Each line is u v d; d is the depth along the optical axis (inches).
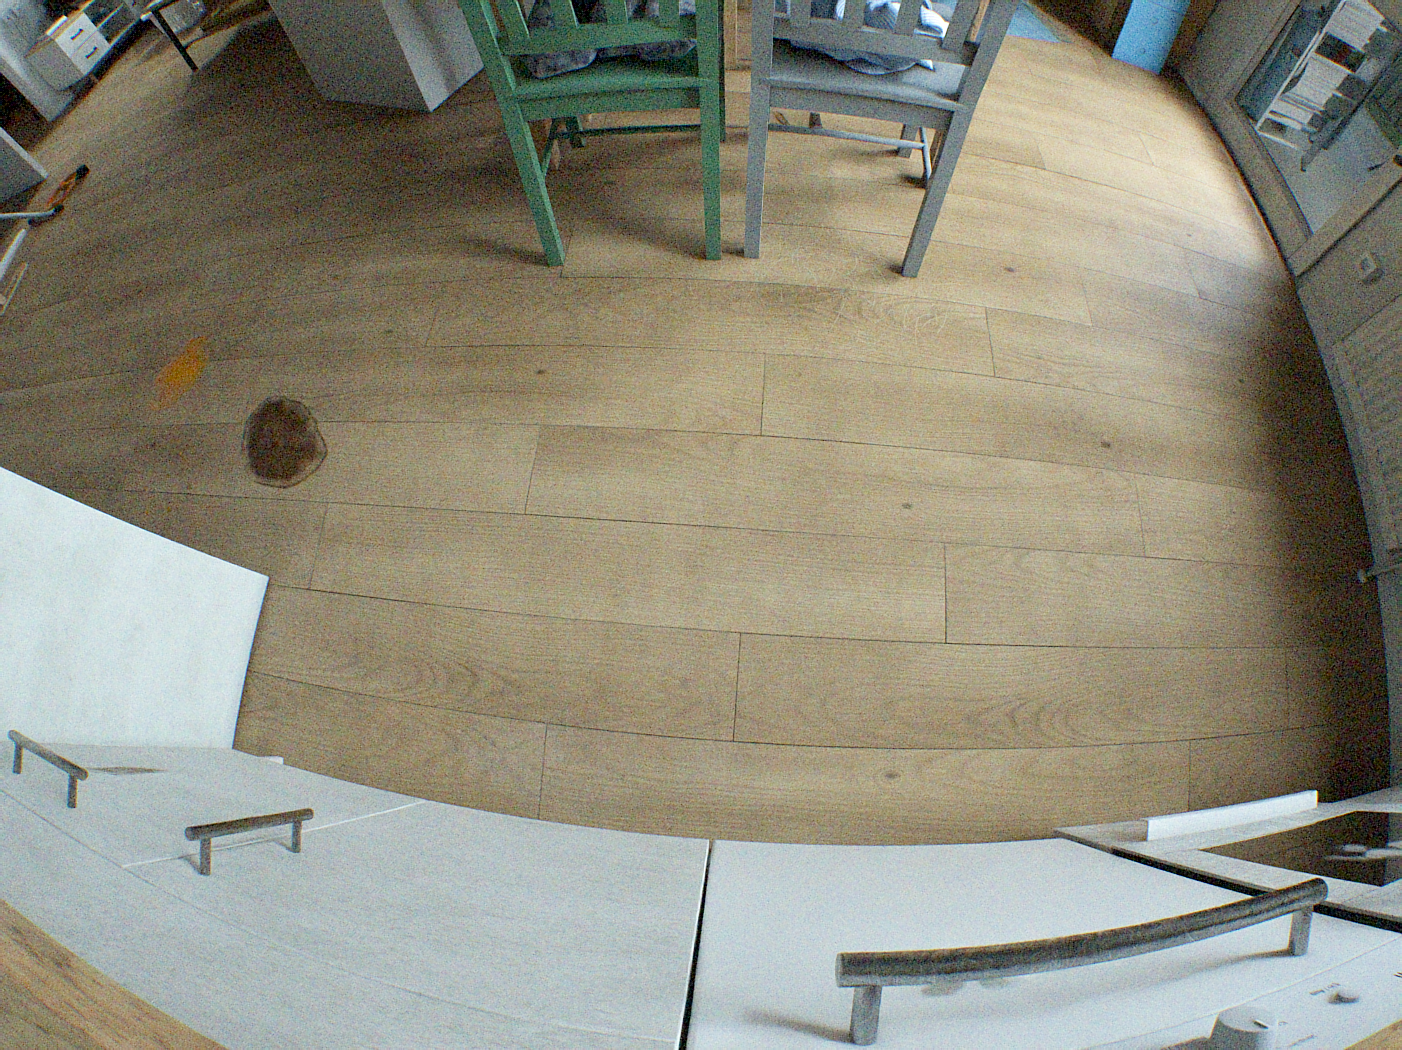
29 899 7.09
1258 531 43.78
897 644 41.46
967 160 55.59
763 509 44.24
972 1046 10.59
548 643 41.48
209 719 35.77
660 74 34.22
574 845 27.84
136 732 28.33
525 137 37.78
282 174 57.42
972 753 39.21
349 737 39.28
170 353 49.86
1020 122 58.25
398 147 57.25
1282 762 37.83
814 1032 11.80
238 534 43.78
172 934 9.12
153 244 55.75
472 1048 9.09
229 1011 7.39
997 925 18.86
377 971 11.28
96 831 12.36
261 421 46.87
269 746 38.81
